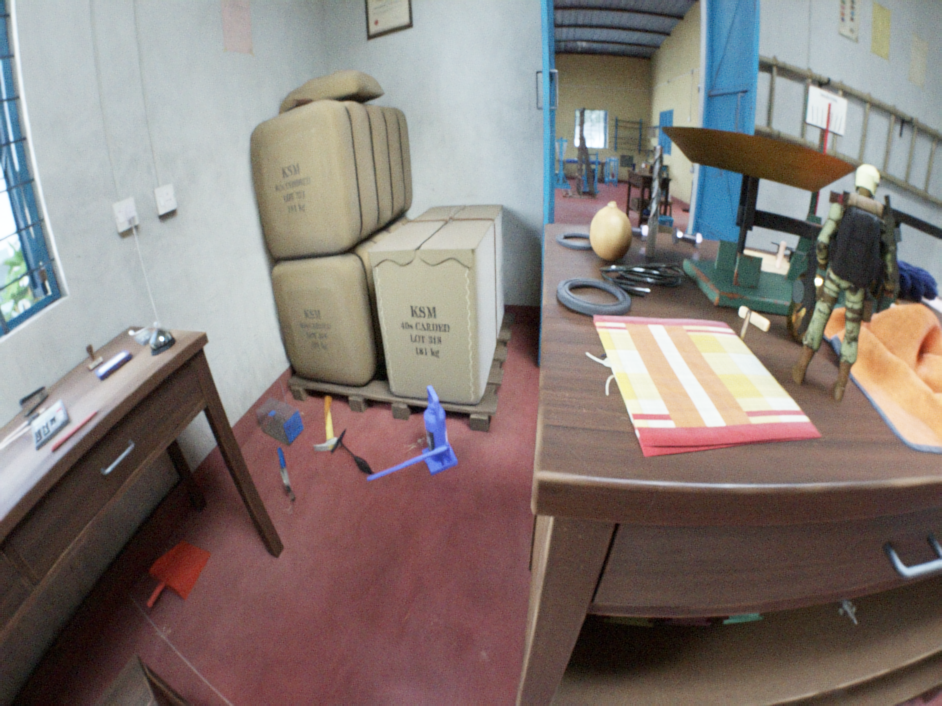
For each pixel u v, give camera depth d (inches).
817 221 11.93
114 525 33.30
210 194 50.39
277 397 73.63
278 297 65.85
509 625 35.86
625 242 16.69
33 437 15.67
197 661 29.63
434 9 67.88
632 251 19.65
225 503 50.63
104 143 28.86
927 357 5.98
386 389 69.45
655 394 8.47
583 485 6.84
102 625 28.41
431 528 47.64
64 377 25.74
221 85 48.00
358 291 61.77
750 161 9.41
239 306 60.69
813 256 7.36
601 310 12.36
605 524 8.19
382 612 37.82
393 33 72.32
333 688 30.25
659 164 16.42
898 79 33.57
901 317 6.40
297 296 64.13
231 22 46.28
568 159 401.55
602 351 10.69
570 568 9.27
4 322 18.84
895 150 40.74
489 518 48.35
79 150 25.31
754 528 7.09
